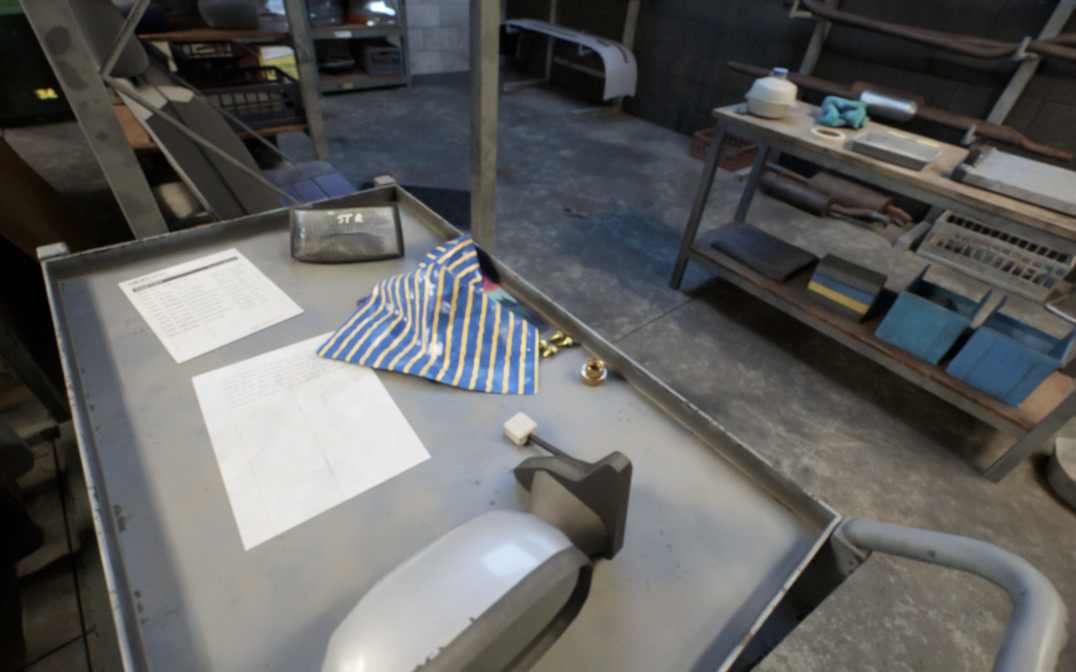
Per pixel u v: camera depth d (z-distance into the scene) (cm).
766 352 204.4
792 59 338.0
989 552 34.6
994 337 152.2
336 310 66.1
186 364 56.3
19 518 104.3
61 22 69.7
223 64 266.4
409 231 83.9
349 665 27.5
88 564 115.2
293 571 40.1
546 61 508.6
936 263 279.1
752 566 43.7
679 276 229.3
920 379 167.8
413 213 88.9
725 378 190.0
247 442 49.0
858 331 180.4
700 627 39.5
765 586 42.5
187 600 37.8
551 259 246.5
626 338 203.6
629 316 215.5
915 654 119.8
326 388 55.3
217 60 233.1
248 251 75.1
